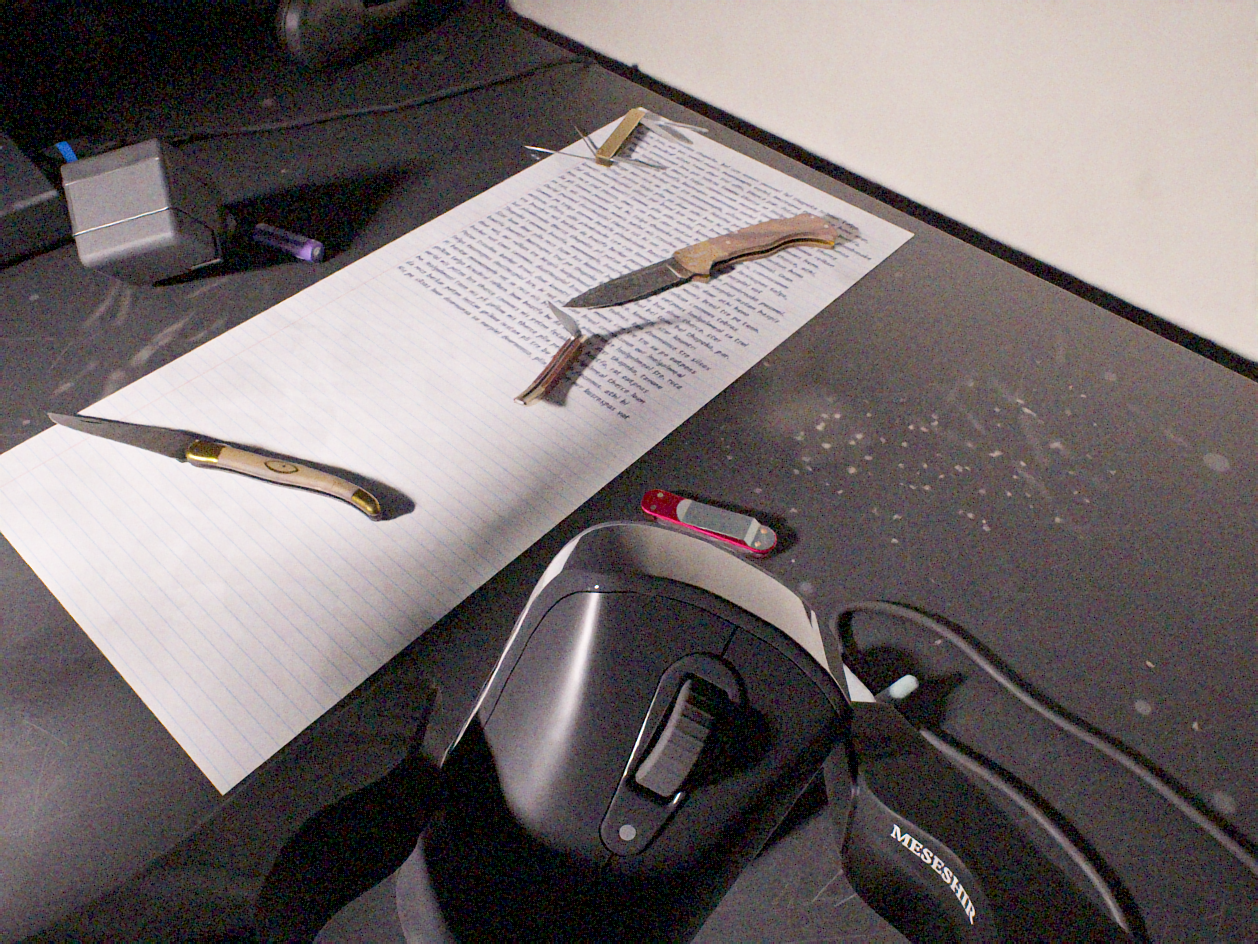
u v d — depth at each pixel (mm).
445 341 609
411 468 538
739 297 641
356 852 150
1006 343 615
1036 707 442
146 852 398
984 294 647
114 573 489
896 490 532
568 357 585
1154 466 546
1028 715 444
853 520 518
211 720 437
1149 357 607
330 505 520
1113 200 659
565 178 733
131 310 627
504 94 819
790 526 515
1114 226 669
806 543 508
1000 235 735
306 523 512
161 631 467
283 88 822
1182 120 602
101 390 577
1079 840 406
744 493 530
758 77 816
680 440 556
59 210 654
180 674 452
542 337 612
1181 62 585
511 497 525
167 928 123
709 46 836
